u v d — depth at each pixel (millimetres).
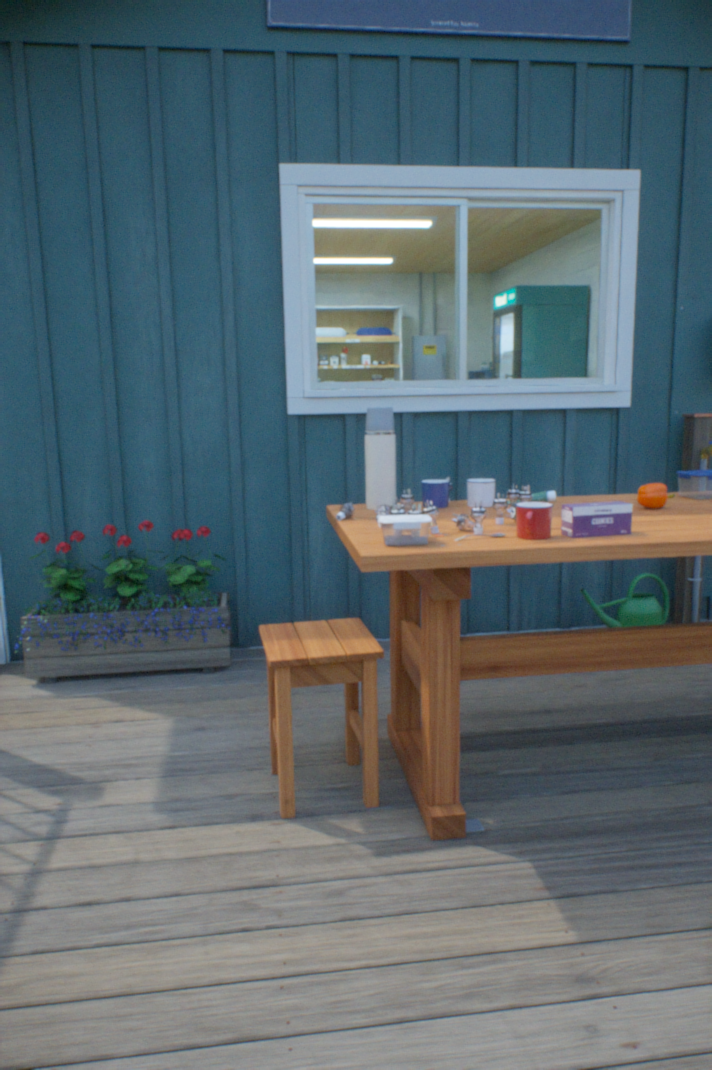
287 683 2010
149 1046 1357
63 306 3149
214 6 3017
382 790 2214
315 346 3312
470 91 3199
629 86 3296
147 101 3060
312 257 3247
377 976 1509
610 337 3455
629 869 1828
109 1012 1434
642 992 1465
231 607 3455
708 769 2299
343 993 1468
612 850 1907
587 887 1765
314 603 3503
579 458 3552
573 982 1484
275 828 2031
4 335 3138
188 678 3124
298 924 1666
